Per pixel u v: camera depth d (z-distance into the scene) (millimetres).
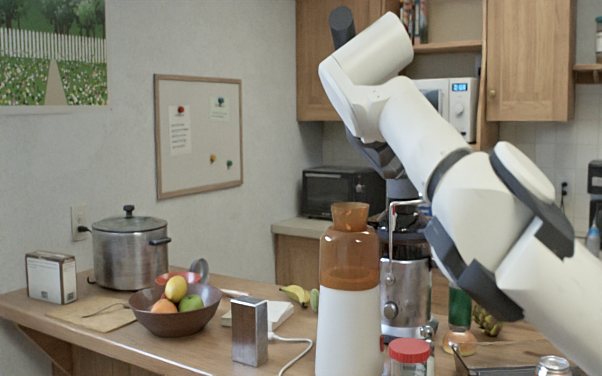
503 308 590
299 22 3424
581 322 562
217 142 2860
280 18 3305
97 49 2222
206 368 1347
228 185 2942
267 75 3220
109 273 1920
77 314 1695
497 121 3121
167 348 1464
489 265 606
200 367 1353
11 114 1926
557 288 558
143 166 2460
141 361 1446
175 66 2598
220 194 2915
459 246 605
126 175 2381
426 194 637
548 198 579
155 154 2518
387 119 683
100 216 2274
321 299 1253
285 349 1455
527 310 579
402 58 752
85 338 1569
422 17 3177
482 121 2840
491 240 595
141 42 2417
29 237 2006
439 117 657
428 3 3314
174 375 1383
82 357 1986
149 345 1483
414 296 1437
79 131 2170
